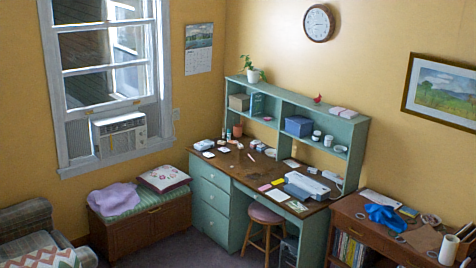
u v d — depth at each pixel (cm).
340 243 298.8
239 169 337.8
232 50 391.2
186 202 370.7
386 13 274.4
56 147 325.6
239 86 386.3
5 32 279.7
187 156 412.6
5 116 296.3
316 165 347.6
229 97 379.1
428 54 260.8
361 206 289.7
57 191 338.7
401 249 257.7
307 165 348.1
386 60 281.7
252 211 338.0
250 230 350.4
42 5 287.3
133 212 337.5
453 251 235.7
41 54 298.2
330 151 308.9
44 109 311.6
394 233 264.4
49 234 308.3
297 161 353.7
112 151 348.7
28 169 318.4
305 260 305.3
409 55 265.6
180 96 384.1
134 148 361.4
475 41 239.7
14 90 294.6
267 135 382.6
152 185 355.0
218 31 388.0
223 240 361.7
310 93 334.7
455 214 271.5
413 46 266.4
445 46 252.4
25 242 297.6
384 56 282.1
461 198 266.3
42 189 330.4
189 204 373.8
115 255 340.1
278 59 351.6
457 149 261.1
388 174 300.4
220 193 348.9
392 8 270.8
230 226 352.5
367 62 292.2
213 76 401.0
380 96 290.8
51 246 290.5
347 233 286.0
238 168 339.2
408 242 256.4
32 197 327.4
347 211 283.7
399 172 293.7
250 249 371.0
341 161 327.9
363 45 291.5
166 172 366.2
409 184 290.3
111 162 359.2
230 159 352.7
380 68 286.1
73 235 360.9
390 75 282.0
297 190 306.7
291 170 339.4
